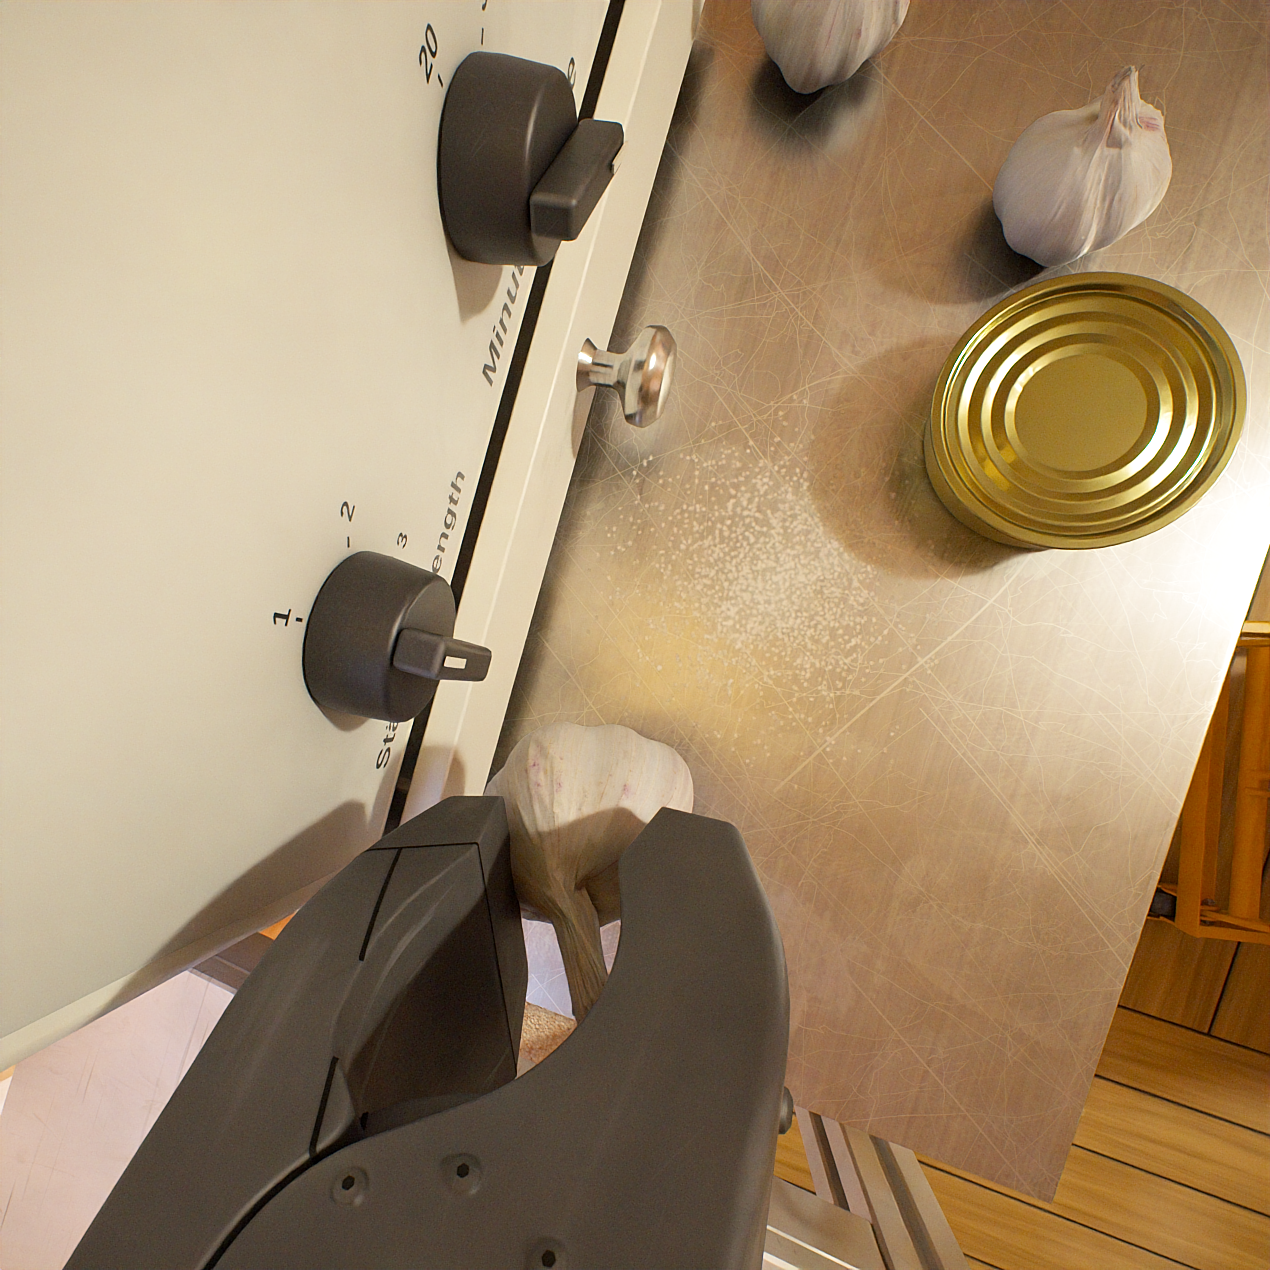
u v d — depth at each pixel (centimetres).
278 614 13.4
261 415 11.5
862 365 27.3
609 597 29.2
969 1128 26.4
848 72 25.8
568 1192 7.3
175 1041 30.6
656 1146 7.6
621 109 21.8
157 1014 30.8
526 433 22.3
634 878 11.8
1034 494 23.6
